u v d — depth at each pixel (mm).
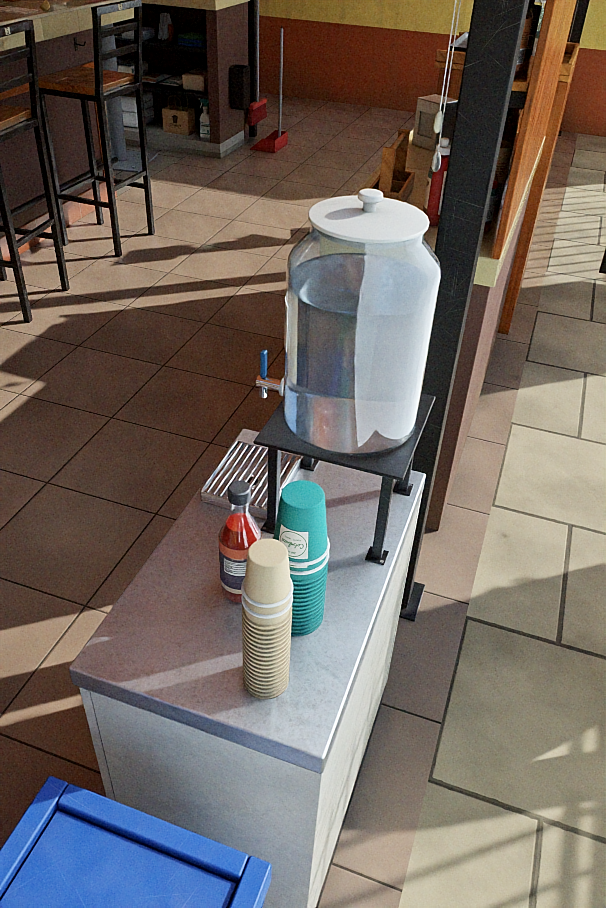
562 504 2433
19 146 3628
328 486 1317
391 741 1739
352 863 1520
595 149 5787
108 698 1011
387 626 1378
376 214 943
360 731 1369
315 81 6622
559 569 2200
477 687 1865
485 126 1273
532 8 1637
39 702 1782
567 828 1594
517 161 1604
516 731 1772
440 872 1513
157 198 4538
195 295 3523
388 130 5983
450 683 1871
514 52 1197
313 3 6264
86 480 2432
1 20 3023
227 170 5018
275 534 971
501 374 3065
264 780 996
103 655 1016
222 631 1056
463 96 1257
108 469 2481
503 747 1738
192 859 895
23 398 2789
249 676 955
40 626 1960
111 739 1082
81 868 887
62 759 1671
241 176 4930
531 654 1952
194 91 5074
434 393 1616
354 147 5567
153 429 2668
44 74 3673
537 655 1950
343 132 5883
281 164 5169
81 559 2155
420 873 1510
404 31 6153
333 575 1149
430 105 2366
